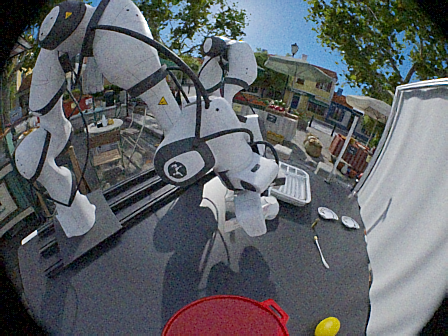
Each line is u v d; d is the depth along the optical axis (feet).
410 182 1.170
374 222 1.884
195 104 0.680
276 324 0.647
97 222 1.270
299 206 2.475
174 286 1.088
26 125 2.492
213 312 0.711
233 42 1.549
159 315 0.784
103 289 0.758
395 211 1.358
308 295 1.124
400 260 0.801
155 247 1.401
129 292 0.868
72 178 0.972
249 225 0.881
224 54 1.573
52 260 0.597
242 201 0.956
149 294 0.934
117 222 1.389
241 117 1.676
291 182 2.763
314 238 1.828
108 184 5.146
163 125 1.014
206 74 2.016
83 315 0.381
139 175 2.244
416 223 0.809
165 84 0.843
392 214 1.411
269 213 2.062
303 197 2.471
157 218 1.751
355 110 2.481
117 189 1.917
